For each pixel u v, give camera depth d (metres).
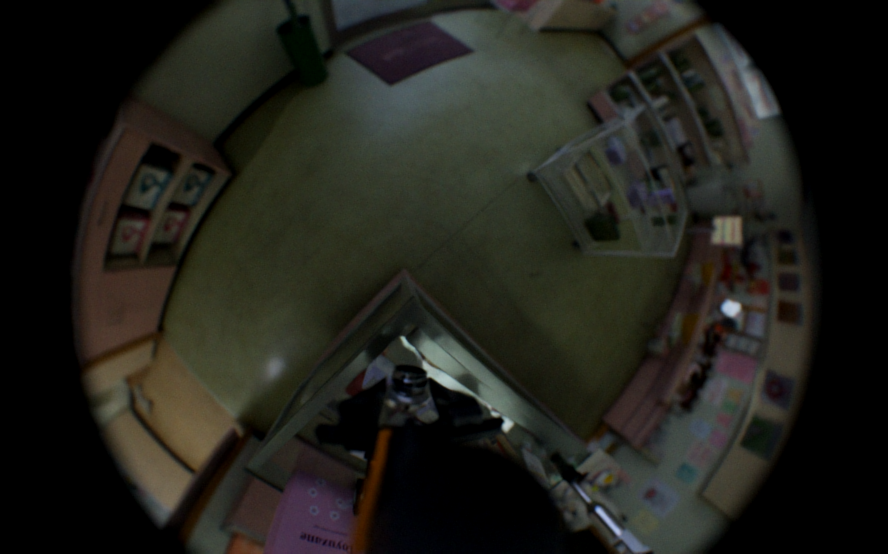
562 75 1.184
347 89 0.857
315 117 0.849
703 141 0.665
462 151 1.106
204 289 0.796
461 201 1.152
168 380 0.677
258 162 0.802
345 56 0.782
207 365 0.835
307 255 0.985
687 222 2.189
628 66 1.382
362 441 0.125
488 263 1.245
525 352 1.419
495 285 1.277
